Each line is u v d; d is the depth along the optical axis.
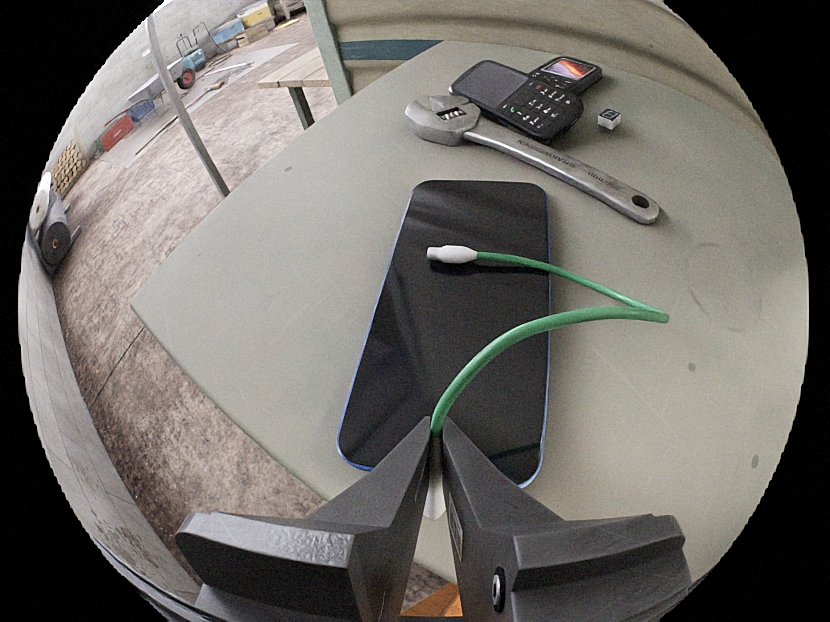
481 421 0.150
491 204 0.219
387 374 0.168
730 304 0.162
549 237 0.209
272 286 0.225
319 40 0.578
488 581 0.056
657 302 0.173
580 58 0.389
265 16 5.824
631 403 0.149
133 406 1.408
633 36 0.309
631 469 0.133
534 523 0.064
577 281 0.178
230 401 0.185
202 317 0.223
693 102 0.287
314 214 0.256
